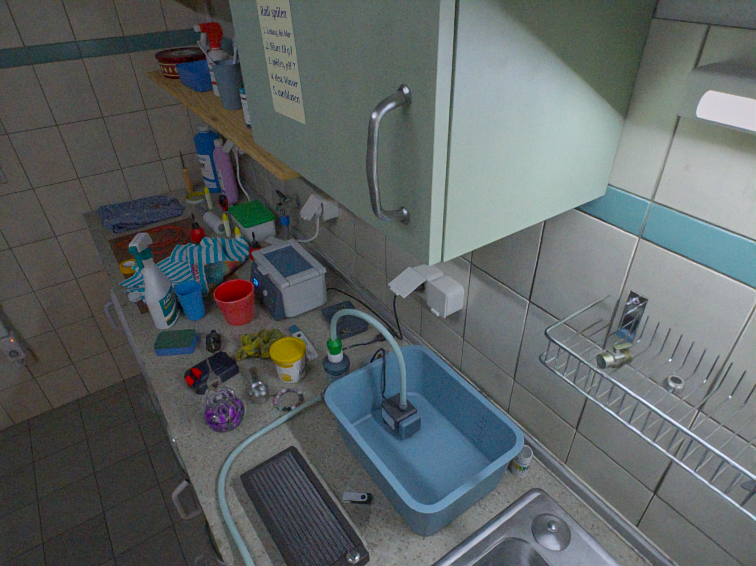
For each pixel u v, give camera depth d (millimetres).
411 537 882
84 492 1930
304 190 1578
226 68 1312
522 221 598
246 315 1350
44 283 1993
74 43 1682
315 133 659
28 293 1978
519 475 969
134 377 2427
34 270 1949
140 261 1231
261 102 781
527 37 461
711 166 556
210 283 1490
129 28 1749
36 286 1981
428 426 1073
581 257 752
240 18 734
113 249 1711
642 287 683
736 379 618
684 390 684
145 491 1928
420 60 435
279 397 1154
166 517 1841
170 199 2014
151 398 1446
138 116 1898
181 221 1869
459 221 532
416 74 446
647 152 611
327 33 547
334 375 1074
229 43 1671
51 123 1752
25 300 1983
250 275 1567
